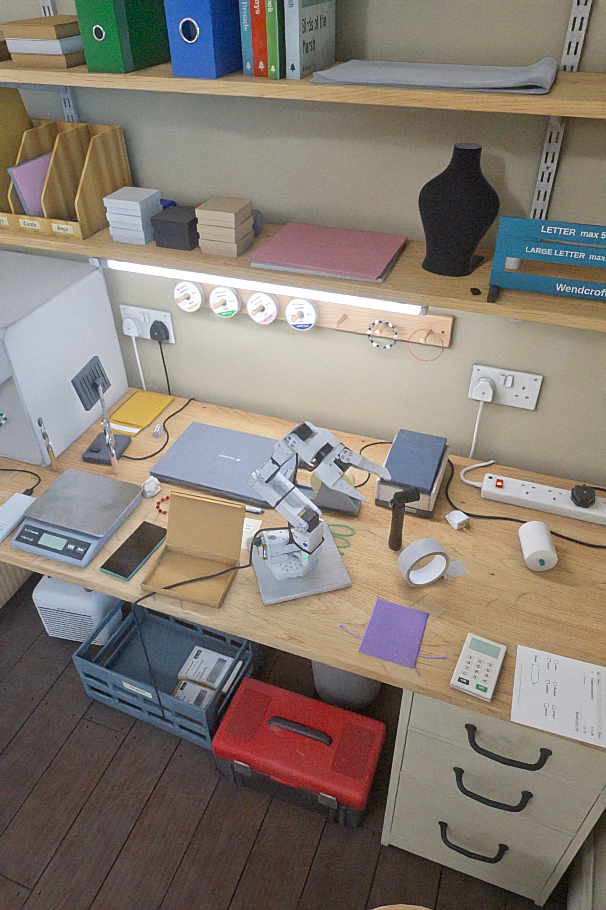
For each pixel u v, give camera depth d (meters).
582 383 1.350
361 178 1.259
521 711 1.037
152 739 1.785
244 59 1.029
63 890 1.504
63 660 1.984
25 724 1.823
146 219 1.260
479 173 1.072
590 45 1.013
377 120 1.186
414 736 1.225
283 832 1.596
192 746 1.769
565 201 1.157
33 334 1.395
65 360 1.512
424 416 1.539
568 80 0.968
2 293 1.446
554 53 1.035
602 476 1.466
